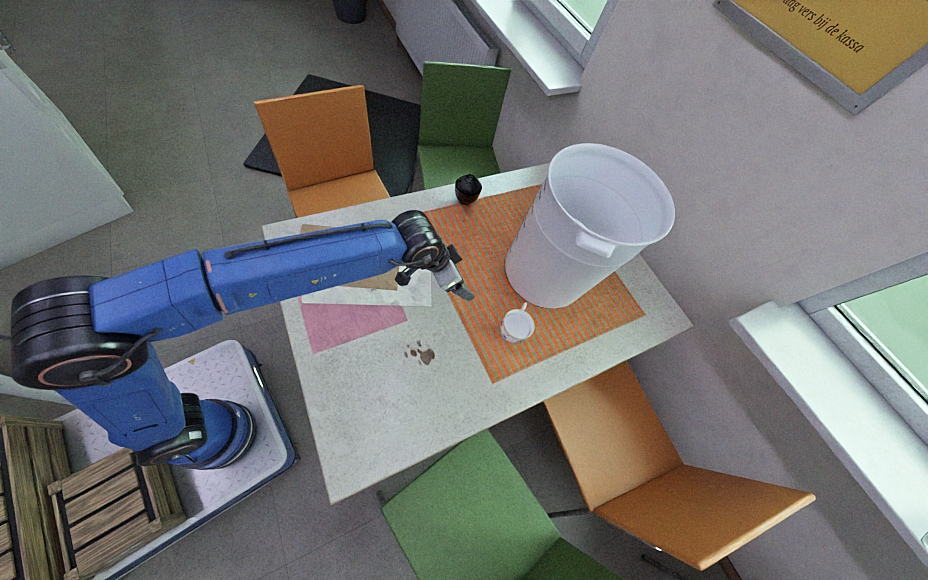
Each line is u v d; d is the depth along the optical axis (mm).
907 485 786
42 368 380
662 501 972
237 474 1107
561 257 793
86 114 2023
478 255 1091
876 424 849
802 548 1120
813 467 1021
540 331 999
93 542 895
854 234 799
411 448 803
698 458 1392
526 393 908
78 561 868
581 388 1230
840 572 1038
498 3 1578
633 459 1143
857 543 976
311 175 1424
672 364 1371
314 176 1434
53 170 1431
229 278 446
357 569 1253
